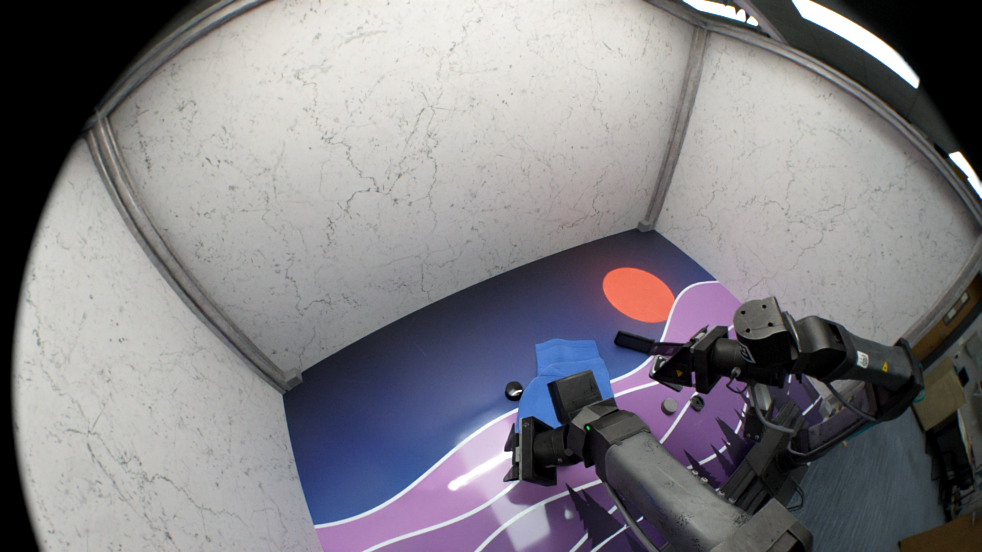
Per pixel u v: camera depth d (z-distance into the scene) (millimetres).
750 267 791
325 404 689
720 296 904
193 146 180
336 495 581
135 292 192
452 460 632
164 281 276
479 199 656
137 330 198
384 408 688
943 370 972
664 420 678
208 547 223
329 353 756
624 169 788
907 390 181
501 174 625
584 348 771
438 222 650
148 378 214
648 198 962
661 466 251
